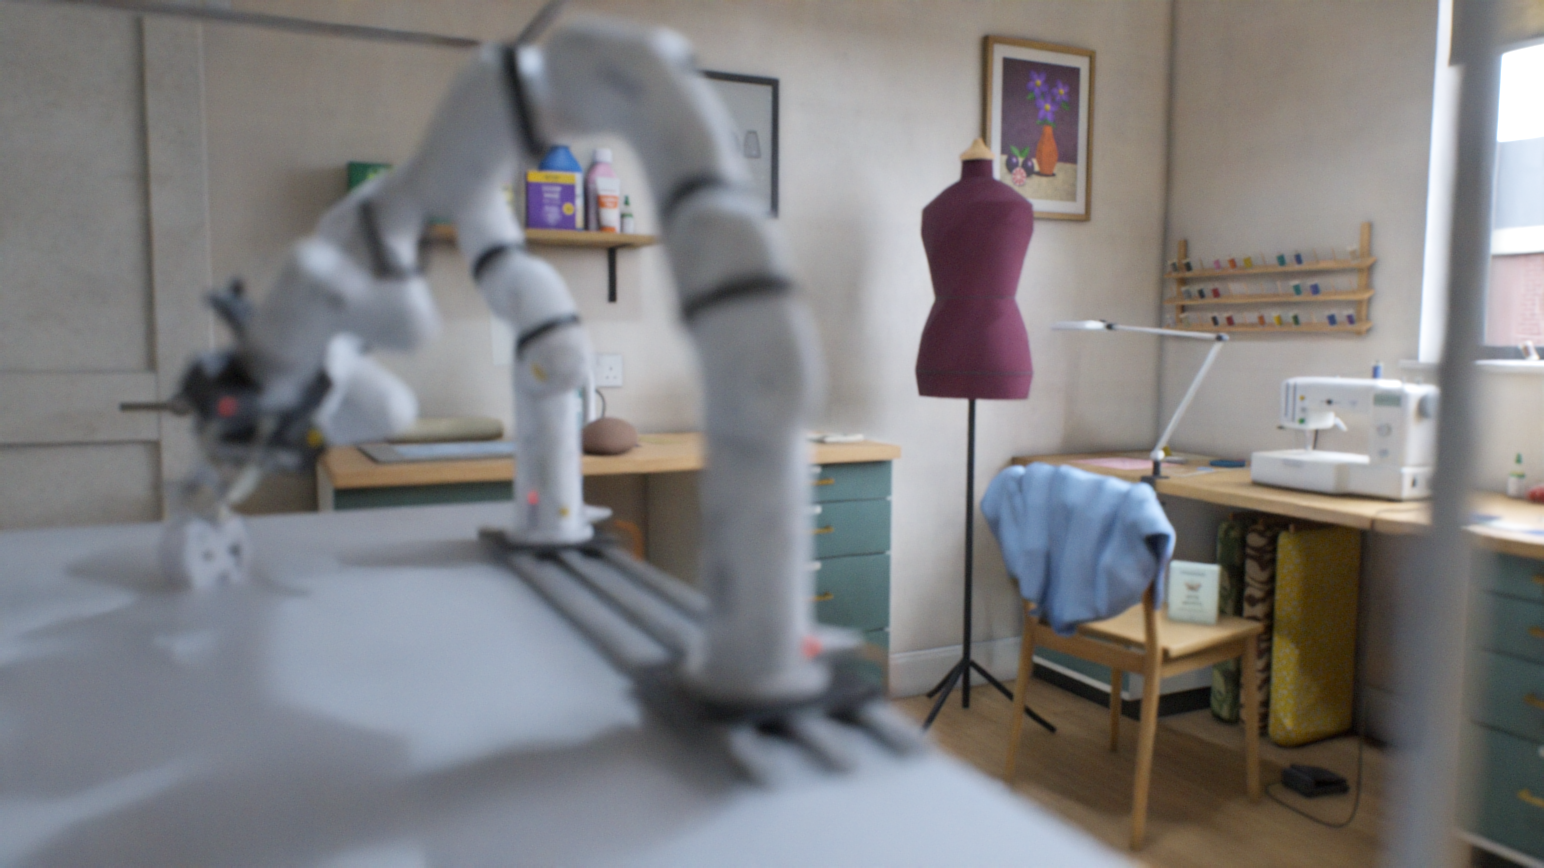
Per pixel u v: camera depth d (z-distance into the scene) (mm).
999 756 3050
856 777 831
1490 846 2341
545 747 888
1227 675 3288
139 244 2408
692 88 902
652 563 3085
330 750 879
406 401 1382
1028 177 3592
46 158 2327
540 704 991
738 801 787
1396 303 3123
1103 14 3695
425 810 769
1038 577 2578
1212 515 3380
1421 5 3029
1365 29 3180
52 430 2362
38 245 2334
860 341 3389
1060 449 3767
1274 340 3495
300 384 1132
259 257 2647
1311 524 3122
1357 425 3245
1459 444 471
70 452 2388
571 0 1758
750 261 839
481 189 1027
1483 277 472
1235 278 3624
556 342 1536
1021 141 3568
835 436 2911
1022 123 3564
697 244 837
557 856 703
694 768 847
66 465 2387
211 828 740
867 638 2872
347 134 2709
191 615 1294
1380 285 3165
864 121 3333
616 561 1548
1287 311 3448
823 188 3291
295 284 1034
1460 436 471
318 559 1617
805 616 966
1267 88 3487
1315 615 3105
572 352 1548
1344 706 3209
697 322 845
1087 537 2452
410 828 741
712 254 836
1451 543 475
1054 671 3669
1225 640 2617
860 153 3336
